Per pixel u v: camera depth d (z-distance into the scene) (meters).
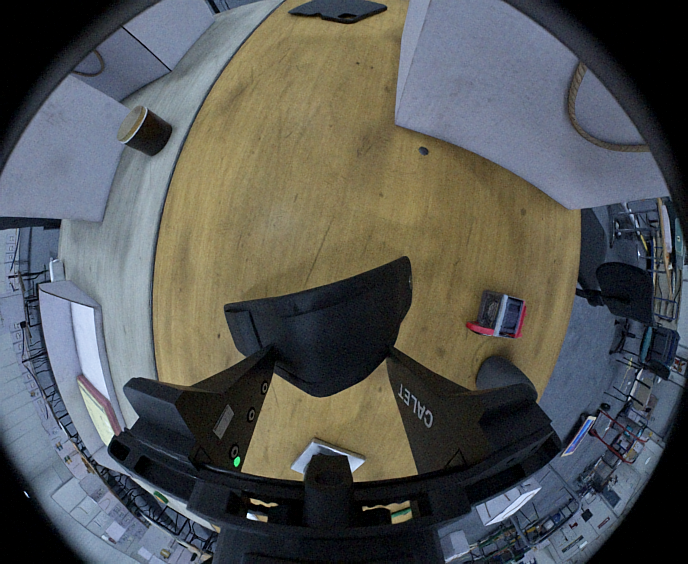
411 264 0.218
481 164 0.194
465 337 0.225
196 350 0.249
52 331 0.200
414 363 0.095
